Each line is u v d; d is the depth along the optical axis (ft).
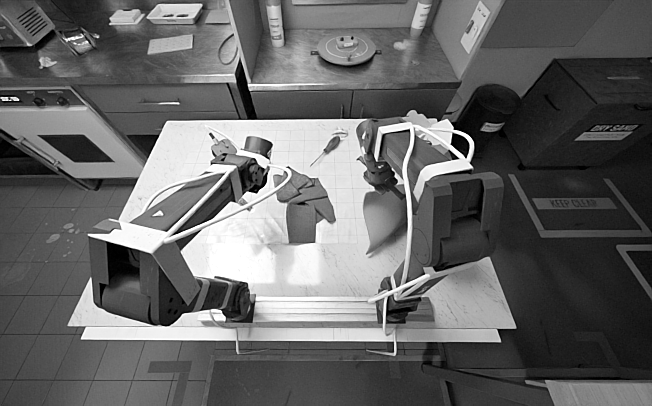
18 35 3.479
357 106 3.688
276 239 2.457
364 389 3.782
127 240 0.788
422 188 1.018
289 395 3.757
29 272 4.840
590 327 4.180
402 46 3.859
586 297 4.434
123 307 0.854
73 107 3.787
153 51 3.526
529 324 4.218
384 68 3.544
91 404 3.738
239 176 1.370
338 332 2.022
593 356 3.961
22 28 3.493
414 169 1.077
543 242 5.003
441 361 3.957
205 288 1.223
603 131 4.802
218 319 1.990
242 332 2.033
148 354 4.072
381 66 3.573
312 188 2.761
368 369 3.916
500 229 5.171
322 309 2.017
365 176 2.124
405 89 3.452
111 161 4.798
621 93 4.335
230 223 2.561
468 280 2.218
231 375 3.902
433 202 0.868
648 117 4.505
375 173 1.830
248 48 3.285
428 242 0.944
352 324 2.043
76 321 2.089
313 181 2.813
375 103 3.642
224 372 3.925
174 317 0.933
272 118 3.887
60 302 4.531
